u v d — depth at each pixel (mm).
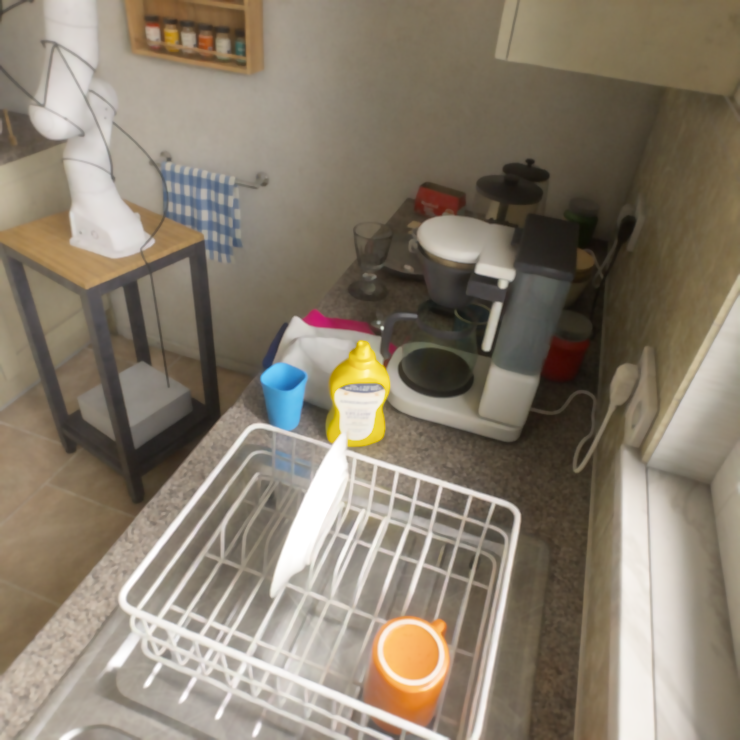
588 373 1194
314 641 717
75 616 712
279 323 2314
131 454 1821
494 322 886
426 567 788
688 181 900
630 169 1594
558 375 1146
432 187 1751
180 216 2083
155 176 2123
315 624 734
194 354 2559
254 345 2426
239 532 800
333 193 1926
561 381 1154
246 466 918
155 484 2021
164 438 1987
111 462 1902
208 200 2017
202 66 1835
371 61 1661
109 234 1536
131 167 2136
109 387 1638
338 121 1788
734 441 660
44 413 2240
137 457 1911
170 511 843
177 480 888
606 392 1080
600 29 814
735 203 638
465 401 1029
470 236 904
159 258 1603
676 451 693
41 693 642
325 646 713
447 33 1559
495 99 1609
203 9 1731
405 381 1054
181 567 774
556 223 934
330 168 1881
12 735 608
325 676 661
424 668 584
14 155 1872
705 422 659
